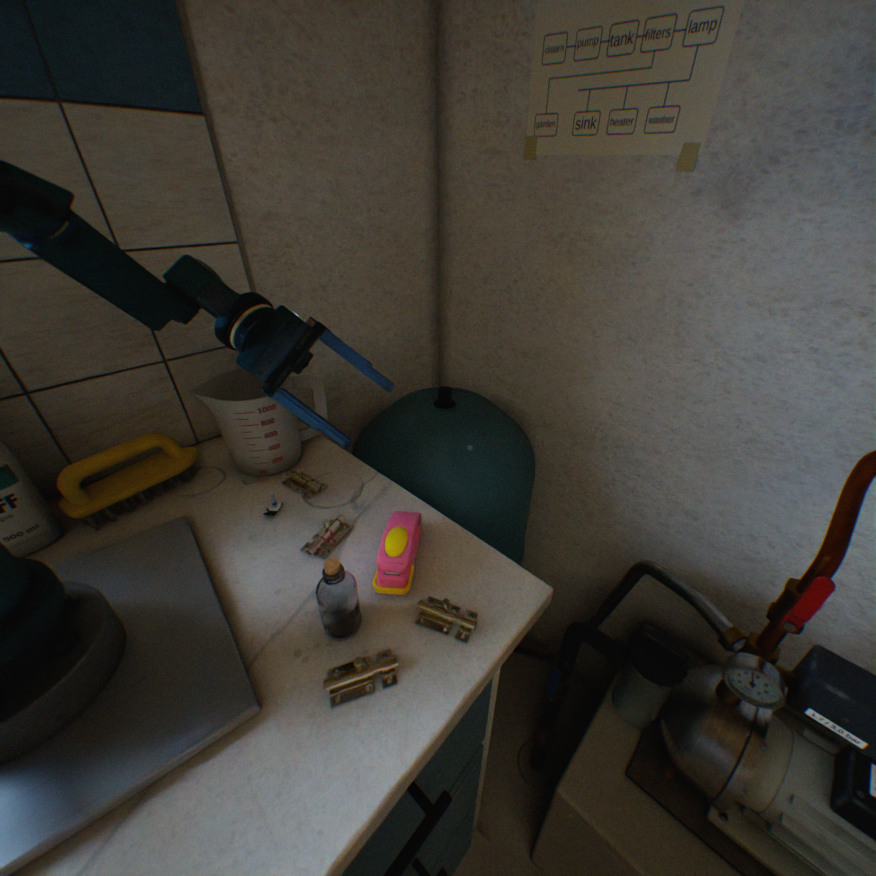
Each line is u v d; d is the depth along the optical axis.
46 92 0.470
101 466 0.556
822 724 0.573
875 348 0.578
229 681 0.403
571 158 0.722
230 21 0.566
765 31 0.528
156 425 0.673
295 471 0.661
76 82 0.483
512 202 0.820
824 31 0.499
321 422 0.477
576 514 1.039
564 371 0.894
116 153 0.528
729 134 0.585
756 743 0.641
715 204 0.623
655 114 0.626
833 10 0.489
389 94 0.760
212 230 0.629
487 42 0.738
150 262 0.591
